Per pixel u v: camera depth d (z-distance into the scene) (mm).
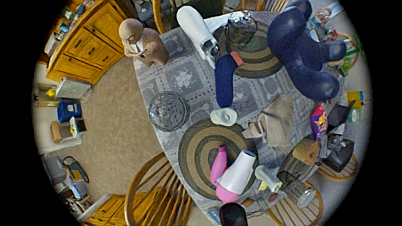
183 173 315
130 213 171
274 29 201
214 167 288
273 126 301
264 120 318
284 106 328
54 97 620
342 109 259
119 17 562
